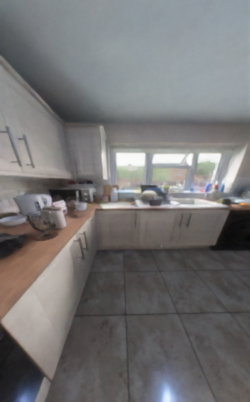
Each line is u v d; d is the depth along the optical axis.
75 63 0.619
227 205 1.131
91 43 0.529
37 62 0.614
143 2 0.408
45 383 0.362
